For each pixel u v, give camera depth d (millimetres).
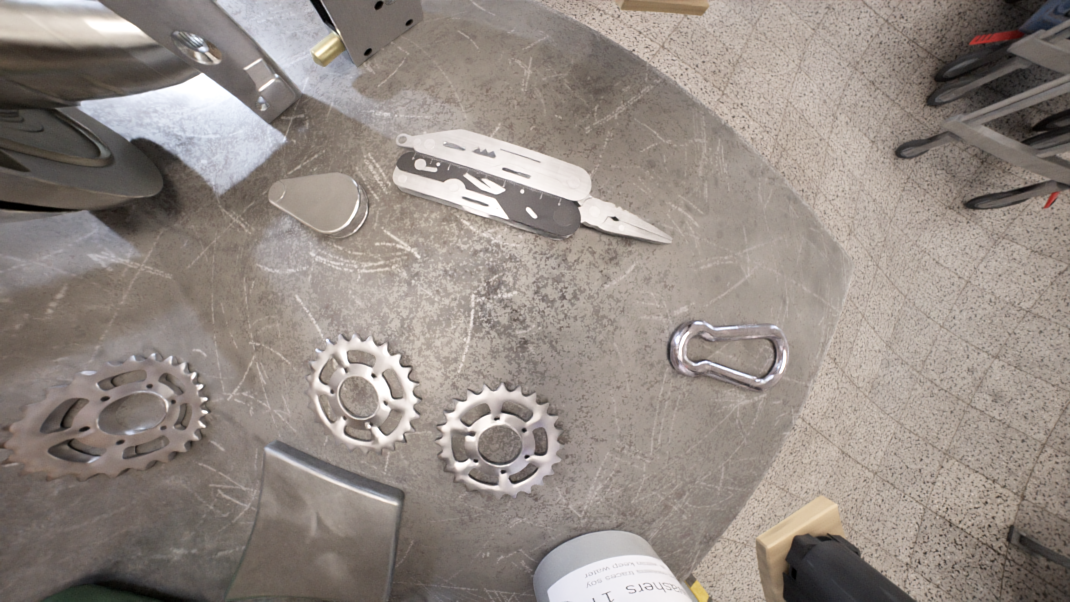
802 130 1290
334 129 192
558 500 205
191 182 174
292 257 187
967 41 1467
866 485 1314
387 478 191
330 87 191
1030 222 1497
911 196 1412
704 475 220
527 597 200
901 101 1419
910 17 1428
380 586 171
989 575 1373
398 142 186
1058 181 1298
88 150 148
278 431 181
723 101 1220
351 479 179
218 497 172
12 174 125
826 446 1272
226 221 178
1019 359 1463
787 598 209
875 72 1399
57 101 134
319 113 190
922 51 1438
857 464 1308
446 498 196
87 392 161
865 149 1369
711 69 1221
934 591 1334
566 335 209
